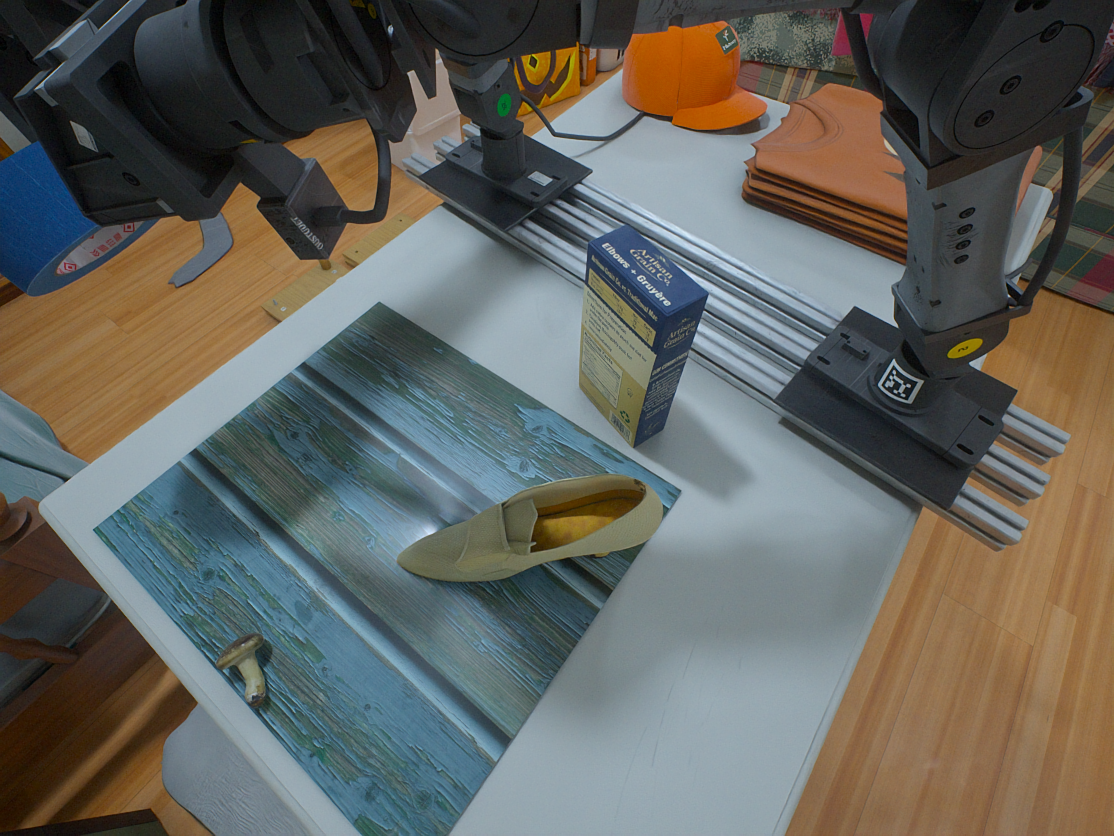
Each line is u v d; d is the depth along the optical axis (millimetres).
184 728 985
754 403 601
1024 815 986
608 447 571
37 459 1051
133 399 1534
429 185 776
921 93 260
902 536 518
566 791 413
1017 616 1171
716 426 586
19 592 703
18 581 695
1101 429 1418
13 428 1090
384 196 298
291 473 562
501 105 665
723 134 888
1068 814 985
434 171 787
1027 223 754
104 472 571
